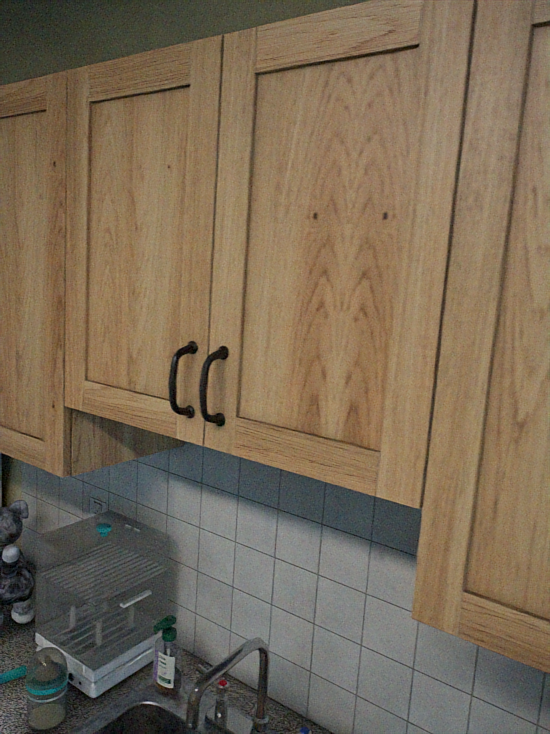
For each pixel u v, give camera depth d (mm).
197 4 1268
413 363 706
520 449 652
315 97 759
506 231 633
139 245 970
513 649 668
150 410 979
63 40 1532
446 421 689
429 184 676
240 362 865
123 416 1020
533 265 627
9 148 1157
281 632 1283
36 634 1368
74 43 1509
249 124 812
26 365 1190
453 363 678
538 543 650
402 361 714
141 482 1503
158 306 958
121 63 946
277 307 823
